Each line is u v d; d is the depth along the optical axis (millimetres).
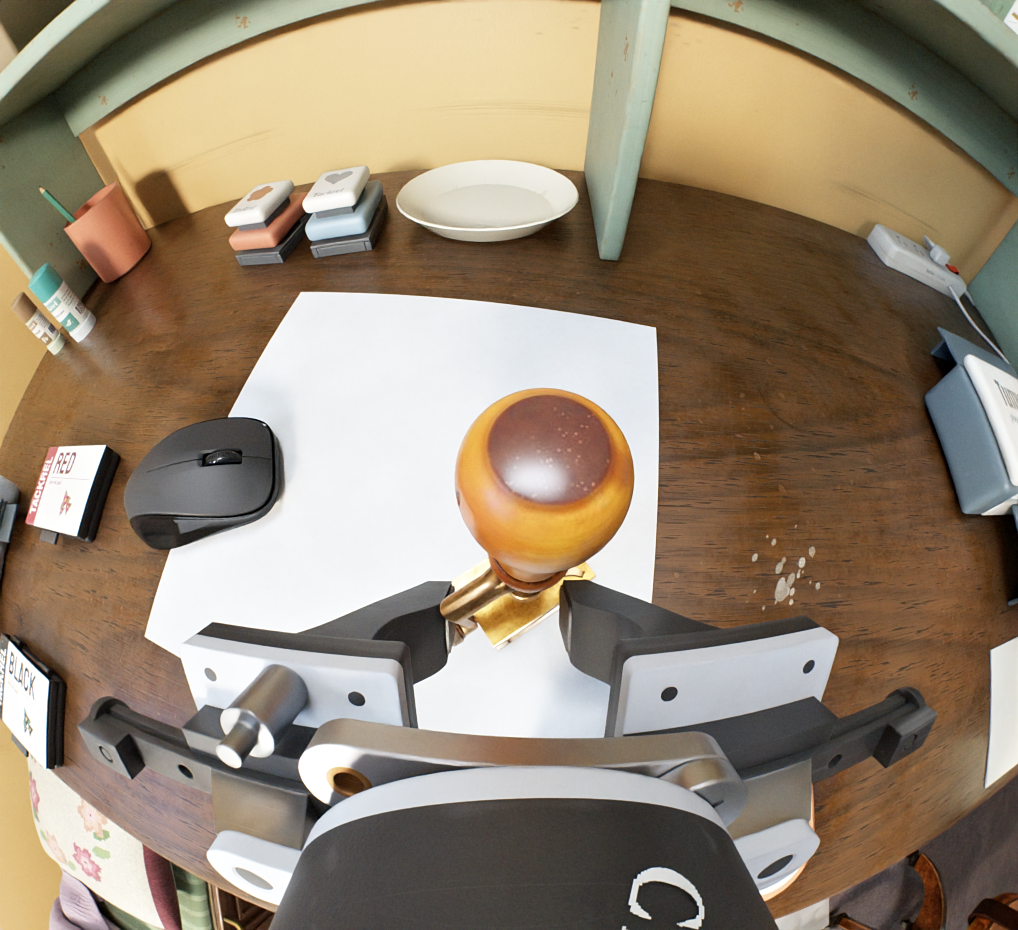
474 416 215
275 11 168
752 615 168
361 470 202
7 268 271
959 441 181
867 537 181
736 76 238
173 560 180
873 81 160
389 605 106
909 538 179
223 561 180
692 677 56
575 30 230
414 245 286
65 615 160
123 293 298
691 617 169
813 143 274
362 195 274
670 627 88
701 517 190
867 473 198
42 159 166
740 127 288
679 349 236
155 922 173
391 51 251
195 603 170
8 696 112
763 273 277
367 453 206
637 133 183
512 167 312
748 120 278
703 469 201
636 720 56
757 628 63
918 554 174
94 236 252
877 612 162
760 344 241
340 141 339
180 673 155
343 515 191
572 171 343
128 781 123
